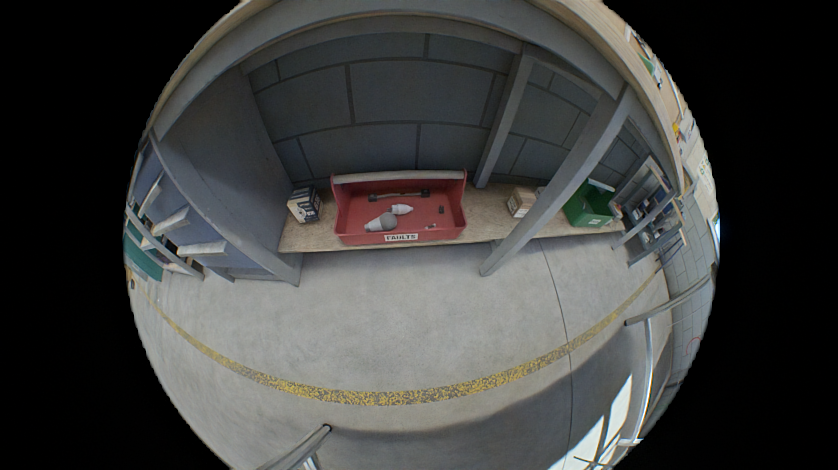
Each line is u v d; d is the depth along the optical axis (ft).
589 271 2.640
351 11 0.191
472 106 1.615
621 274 2.645
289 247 1.775
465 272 2.507
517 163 2.367
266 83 0.894
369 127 1.741
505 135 1.705
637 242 3.346
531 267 2.613
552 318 2.185
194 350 0.987
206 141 0.527
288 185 1.982
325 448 1.004
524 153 2.196
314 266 2.359
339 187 1.728
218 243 0.952
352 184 2.142
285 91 1.082
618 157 1.957
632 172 2.037
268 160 1.470
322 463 0.802
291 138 1.600
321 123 1.560
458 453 1.156
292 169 1.988
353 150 1.970
